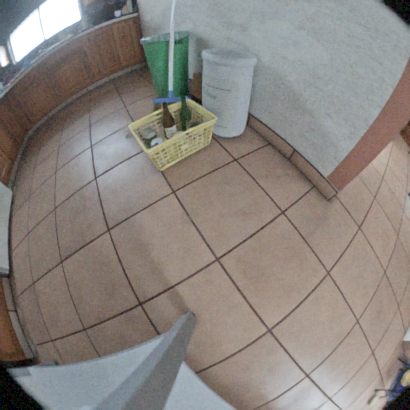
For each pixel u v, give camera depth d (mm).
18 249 484
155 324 442
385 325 344
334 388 237
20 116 743
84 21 476
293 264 543
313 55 324
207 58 455
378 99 237
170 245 572
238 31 458
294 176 722
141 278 513
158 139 647
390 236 573
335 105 396
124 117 946
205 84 591
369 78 218
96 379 162
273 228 606
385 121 257
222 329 443
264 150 791
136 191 672
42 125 1132
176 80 854
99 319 422
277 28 328
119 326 422
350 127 394
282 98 577
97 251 545
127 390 64
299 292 494
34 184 701
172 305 477
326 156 562
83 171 730
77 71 995
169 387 100
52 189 679
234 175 713
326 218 627
